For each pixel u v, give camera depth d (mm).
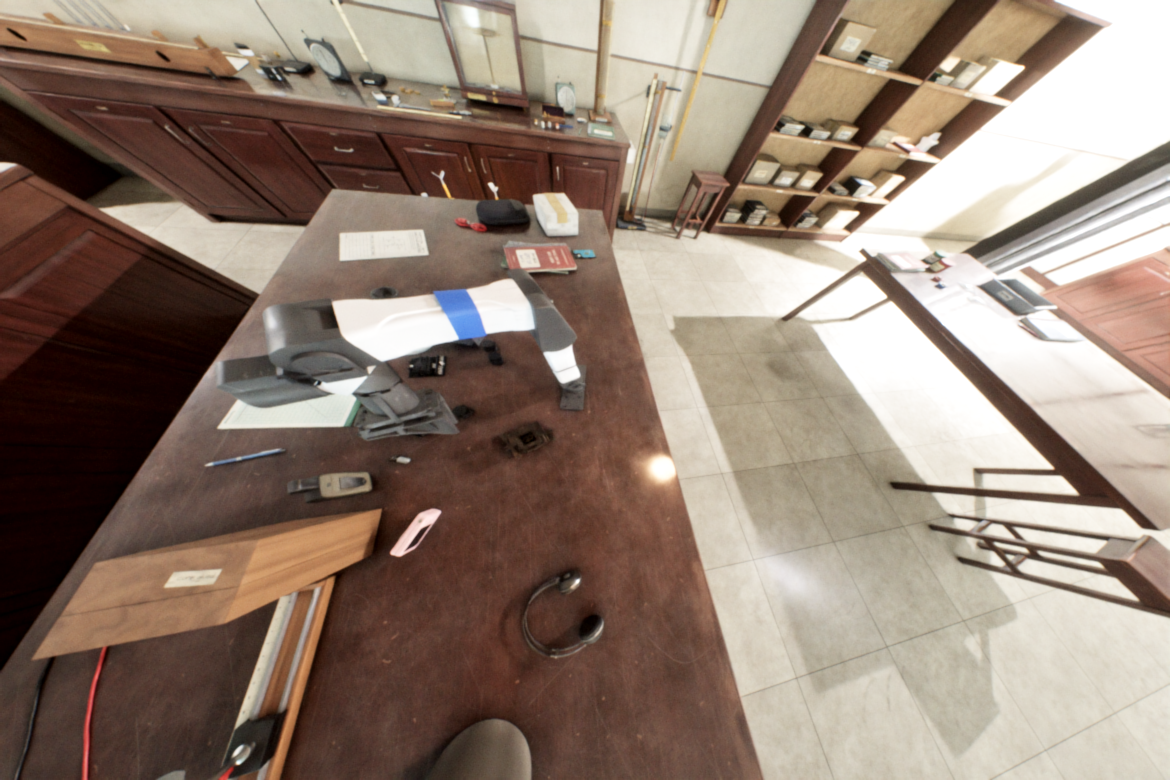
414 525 472
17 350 820
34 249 864
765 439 1692
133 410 1027
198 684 382
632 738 417
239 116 1411
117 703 364
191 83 1284
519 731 401
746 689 1078
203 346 1246
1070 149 2717
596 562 528
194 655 395
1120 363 2811
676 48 1722
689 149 2315
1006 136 2515
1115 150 2785
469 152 1684
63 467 875
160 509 472
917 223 3493
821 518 1485
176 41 1272
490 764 344
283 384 238
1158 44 1977
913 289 1453
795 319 2373
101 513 936
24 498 808
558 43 1645
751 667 1116
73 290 926
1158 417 1188
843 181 2770
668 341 2004
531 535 535
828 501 1542
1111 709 1228
